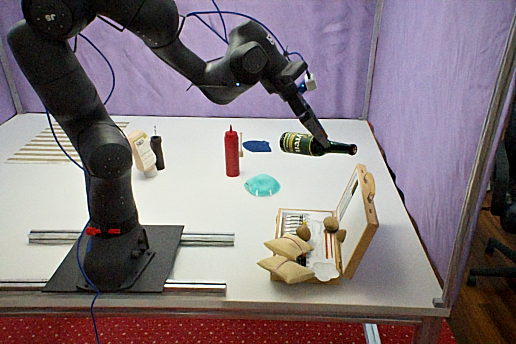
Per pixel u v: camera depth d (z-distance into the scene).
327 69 2.205
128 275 1.193
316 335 2.193
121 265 1.160
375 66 2.146
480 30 1.045
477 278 2.560
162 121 2.275
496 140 0.960
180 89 2.277
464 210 1.029
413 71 1.573
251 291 1.206
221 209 1.559
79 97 1.010
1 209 1.565
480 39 1.042
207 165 1.852
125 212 1.182
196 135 2.123
